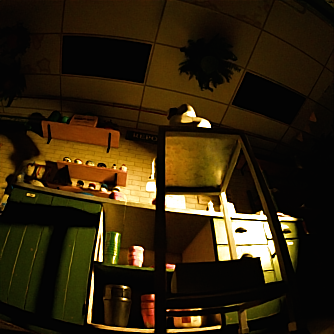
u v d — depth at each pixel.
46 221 1.069
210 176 1.087
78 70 2.321
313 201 2.985
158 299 0.407
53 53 2.089
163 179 0.658
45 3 1.557
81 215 1.172
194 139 0.906
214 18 1.907
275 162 2.969
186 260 1.743
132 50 2.197
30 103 2.589
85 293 0.870
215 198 2.512
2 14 1.477
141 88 2.609
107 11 1.795
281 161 3.081
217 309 0.712
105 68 2.347
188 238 1.661
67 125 2.373
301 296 1.092
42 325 0.712
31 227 1.008
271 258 1.286
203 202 2.422
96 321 1.222
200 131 0.851
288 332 0.689
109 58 2.250
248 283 0.501
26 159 2.157
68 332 0.739
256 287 0.439
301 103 2.707
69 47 2.062
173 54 2.269
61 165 2.025
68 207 1.180
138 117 2.946
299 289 1.131
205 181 1.116
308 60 2.175
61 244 1.009
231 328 0.951
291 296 0.400
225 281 0.508
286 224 1.540
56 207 1.153
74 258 0.981
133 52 2.218
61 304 0.786
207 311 0.706
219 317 0.973
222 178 1.102
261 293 0.416
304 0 0.345
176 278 0.513
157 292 0.419
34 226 1.019
